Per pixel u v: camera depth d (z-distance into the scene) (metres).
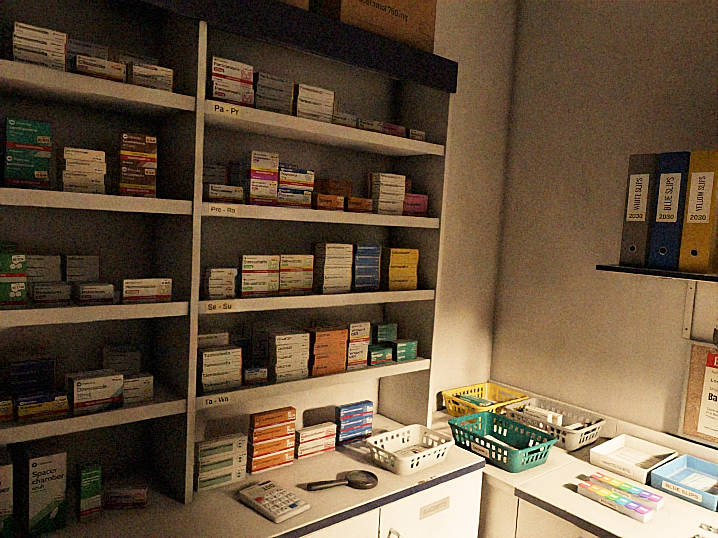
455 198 2.083
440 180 1.690
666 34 1.780
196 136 1.178
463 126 2.071
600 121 1.951
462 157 2.085
